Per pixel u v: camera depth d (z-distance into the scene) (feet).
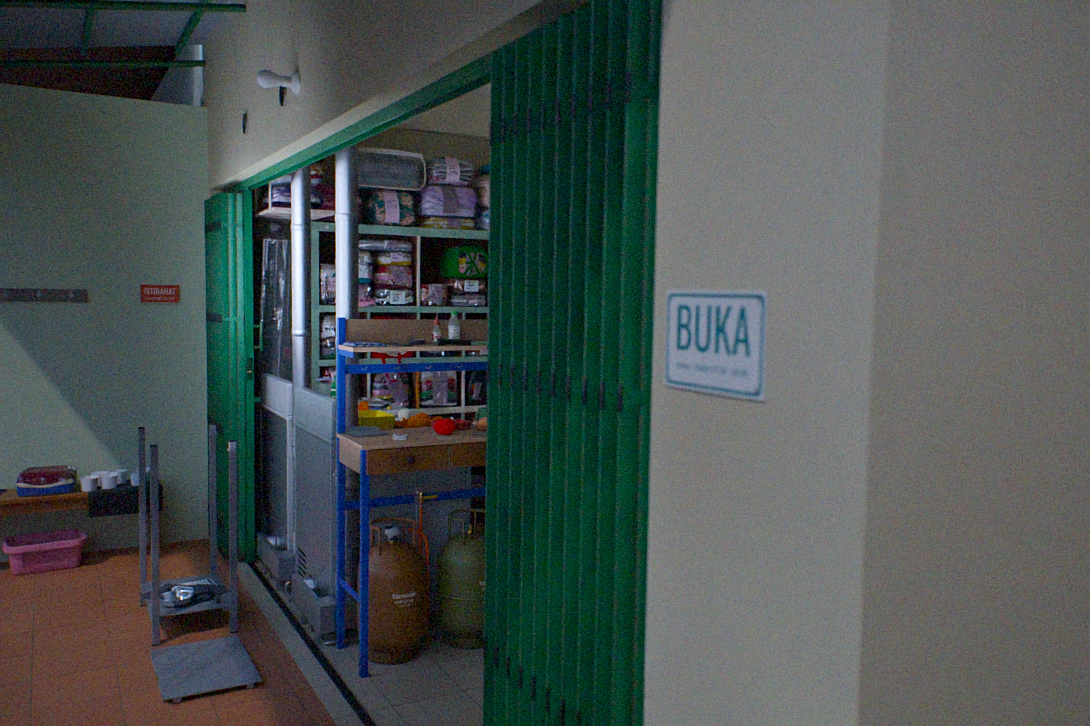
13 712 11.300
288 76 11.880
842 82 3.863
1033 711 4.470
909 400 3.882
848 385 3.866
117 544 18.250
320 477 14.138
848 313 3.858
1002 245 4.095
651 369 5.235
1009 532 4.279
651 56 5.088
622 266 5.127
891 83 3.682
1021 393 4.244
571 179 5.601
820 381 4.005
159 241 18.185
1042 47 4.115
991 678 4.294
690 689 4.879
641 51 5.059
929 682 4.083
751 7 4.344
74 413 17.701
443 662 12.892
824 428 3.991
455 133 20.820
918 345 3.883
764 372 4.302
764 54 4.272
